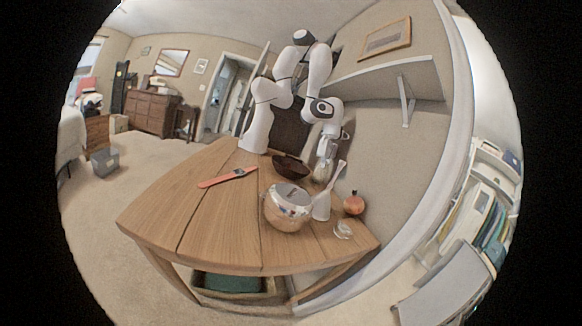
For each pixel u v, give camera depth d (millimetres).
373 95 396
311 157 834
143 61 911
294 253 170
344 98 578
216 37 1415
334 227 272
